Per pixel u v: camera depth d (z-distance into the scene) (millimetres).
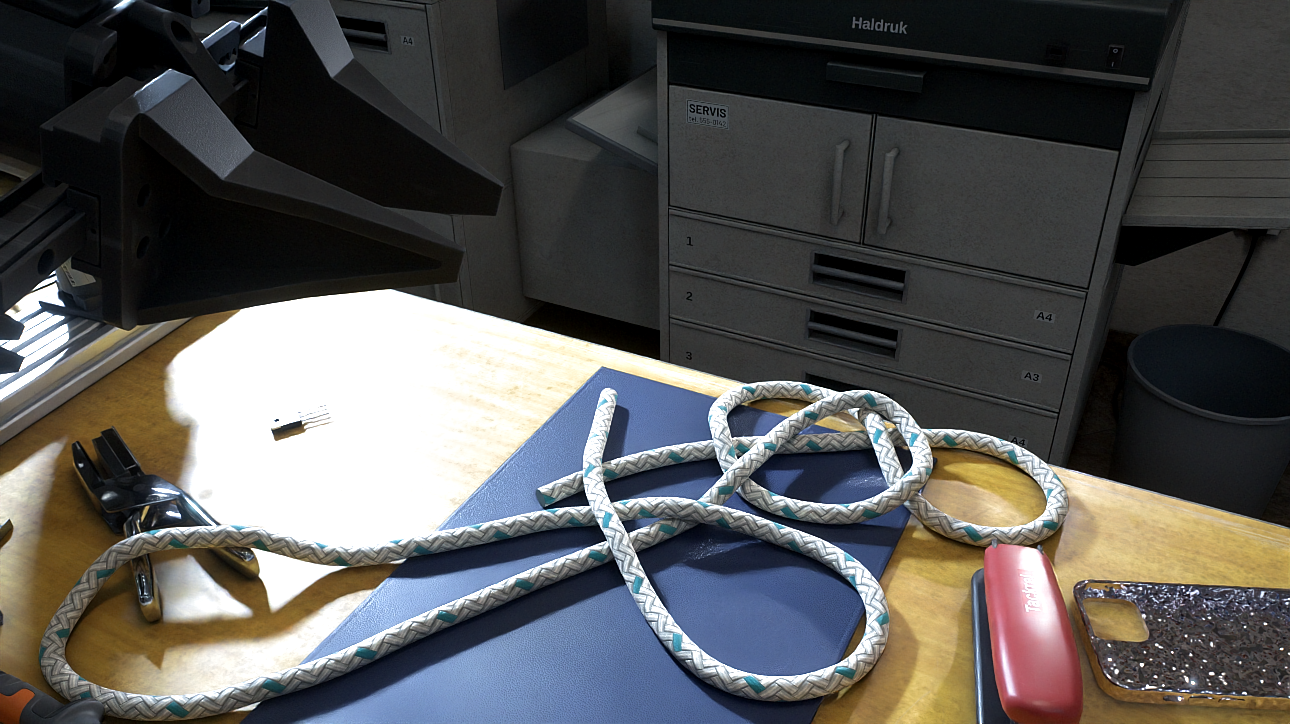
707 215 1814
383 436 728
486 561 618
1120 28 1360
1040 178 1520
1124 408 1868
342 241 277
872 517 631
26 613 596
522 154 2256
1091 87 1429
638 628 572
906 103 1558
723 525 621
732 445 676
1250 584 595
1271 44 2004
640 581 583
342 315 867
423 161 308
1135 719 521
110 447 690
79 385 776
